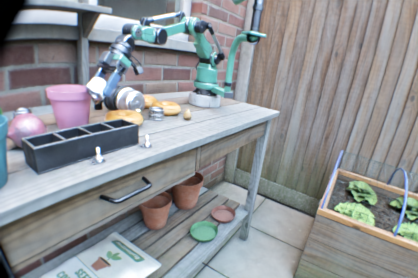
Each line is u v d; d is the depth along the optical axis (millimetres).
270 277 1242
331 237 1090
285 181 1902
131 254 885
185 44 1185
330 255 1118
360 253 1042
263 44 1678
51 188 332
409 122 1380
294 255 1421
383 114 1442
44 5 503
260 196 1995
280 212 1824
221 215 1317
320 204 1115
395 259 970
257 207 1838
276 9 1572
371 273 1040
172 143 578
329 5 1404
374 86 1422
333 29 1442
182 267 956
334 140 1634
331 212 1064
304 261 1199
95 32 769
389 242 965
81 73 763
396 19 1261
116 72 523
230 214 1338
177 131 667
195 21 788
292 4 1507
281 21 1576
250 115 1009
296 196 1877
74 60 766
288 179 1875
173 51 1173
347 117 1548
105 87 515
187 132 672
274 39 1631
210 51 959
